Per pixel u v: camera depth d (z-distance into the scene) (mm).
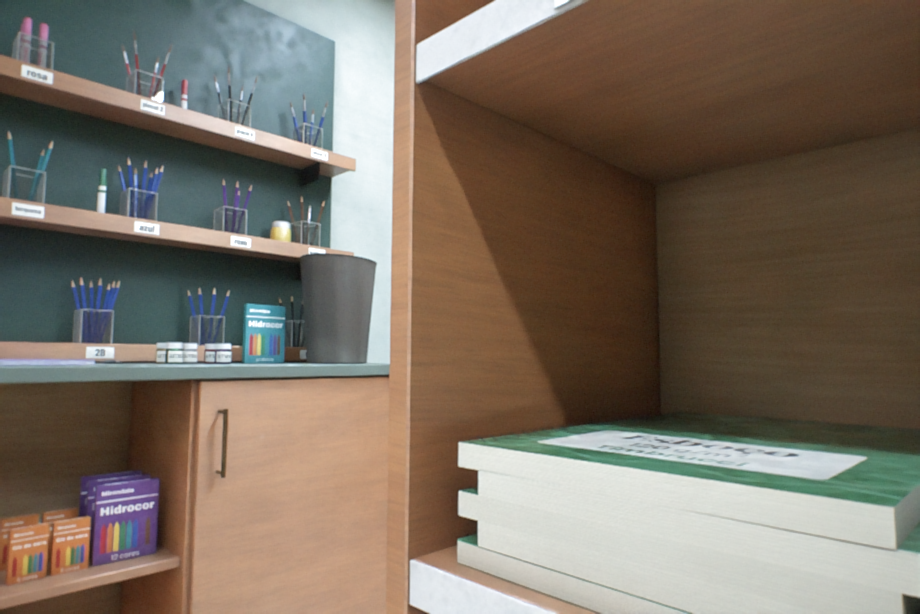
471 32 342
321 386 1483
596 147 499
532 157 460
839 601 210
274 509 1377
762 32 322
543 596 297
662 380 587
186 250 1694
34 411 1410
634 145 494
